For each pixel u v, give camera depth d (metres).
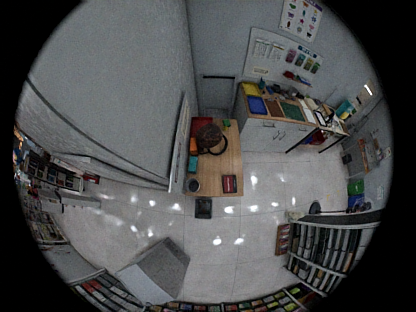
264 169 1.602
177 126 0.534
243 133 1.197
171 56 0.391
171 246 1.123
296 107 0.961
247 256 1.082
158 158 0.369
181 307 0.523
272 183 1.503
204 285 0.887
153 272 0.522
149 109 0.291
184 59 0.614
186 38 0.582
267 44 0.608
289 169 1.564
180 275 0.690
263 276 0.858
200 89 1.266
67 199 0.722
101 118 0.131
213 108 1.577
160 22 0.213
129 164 0.271
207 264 1.073
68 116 0.069
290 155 1.660
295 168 1.559
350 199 0.934
